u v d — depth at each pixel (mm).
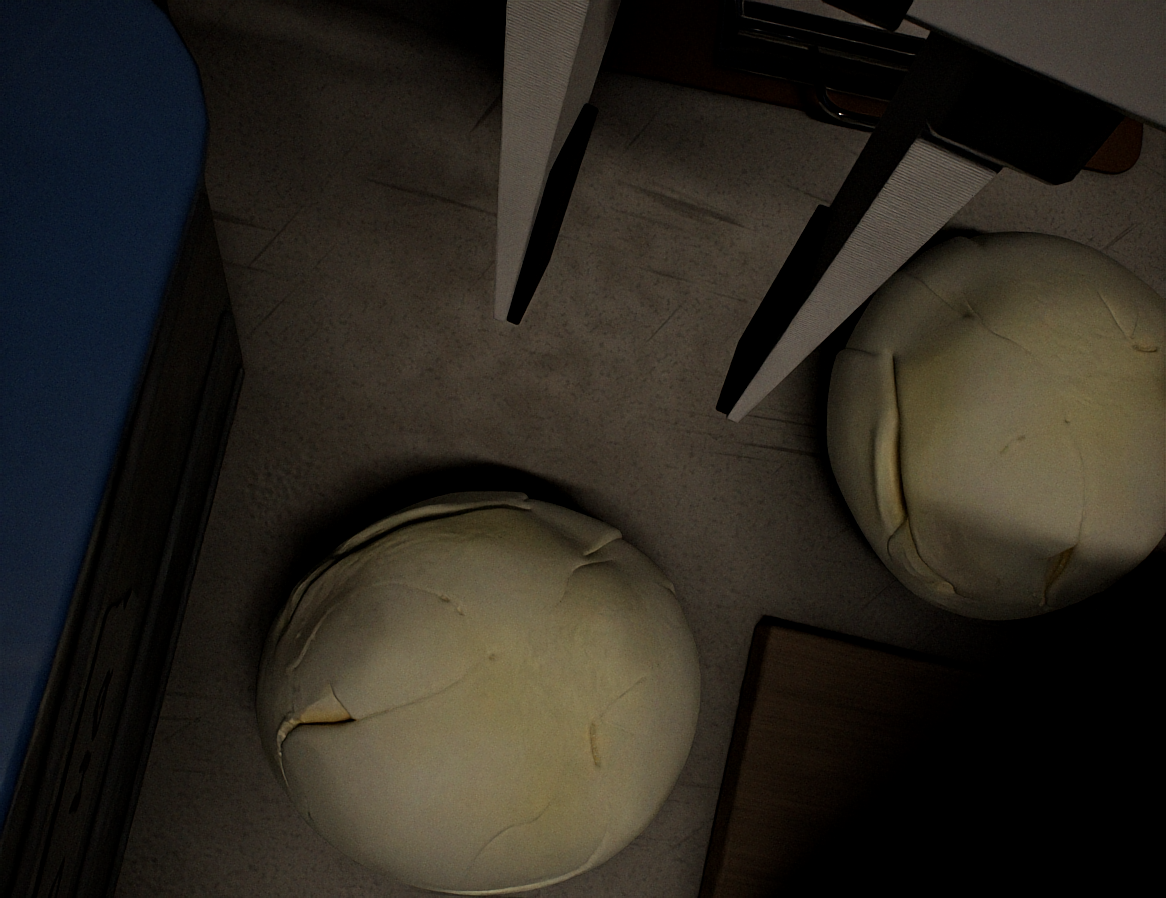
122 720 250
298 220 369
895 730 389
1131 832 407
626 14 396
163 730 350
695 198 401
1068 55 93
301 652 289
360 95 376
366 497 368
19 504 78
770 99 406
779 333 160
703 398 396
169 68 82
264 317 365
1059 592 335
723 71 402
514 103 137
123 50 82
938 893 389
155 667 313
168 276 82
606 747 282
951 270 346
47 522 79
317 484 365
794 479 402
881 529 350
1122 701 426
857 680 387
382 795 274
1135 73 92
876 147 145
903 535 342
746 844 375
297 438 365
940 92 113
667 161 399
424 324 376
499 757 272
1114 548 326
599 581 293
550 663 277
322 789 283
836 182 413
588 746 280
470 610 278
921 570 346
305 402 366
